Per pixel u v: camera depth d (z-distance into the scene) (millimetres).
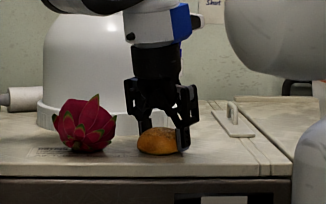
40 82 1703
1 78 1695
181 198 1027
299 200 609
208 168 1028
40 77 1701
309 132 619
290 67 548
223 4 1704
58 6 1031
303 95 1753
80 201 1018
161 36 1020
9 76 1695
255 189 1034
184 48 1715
